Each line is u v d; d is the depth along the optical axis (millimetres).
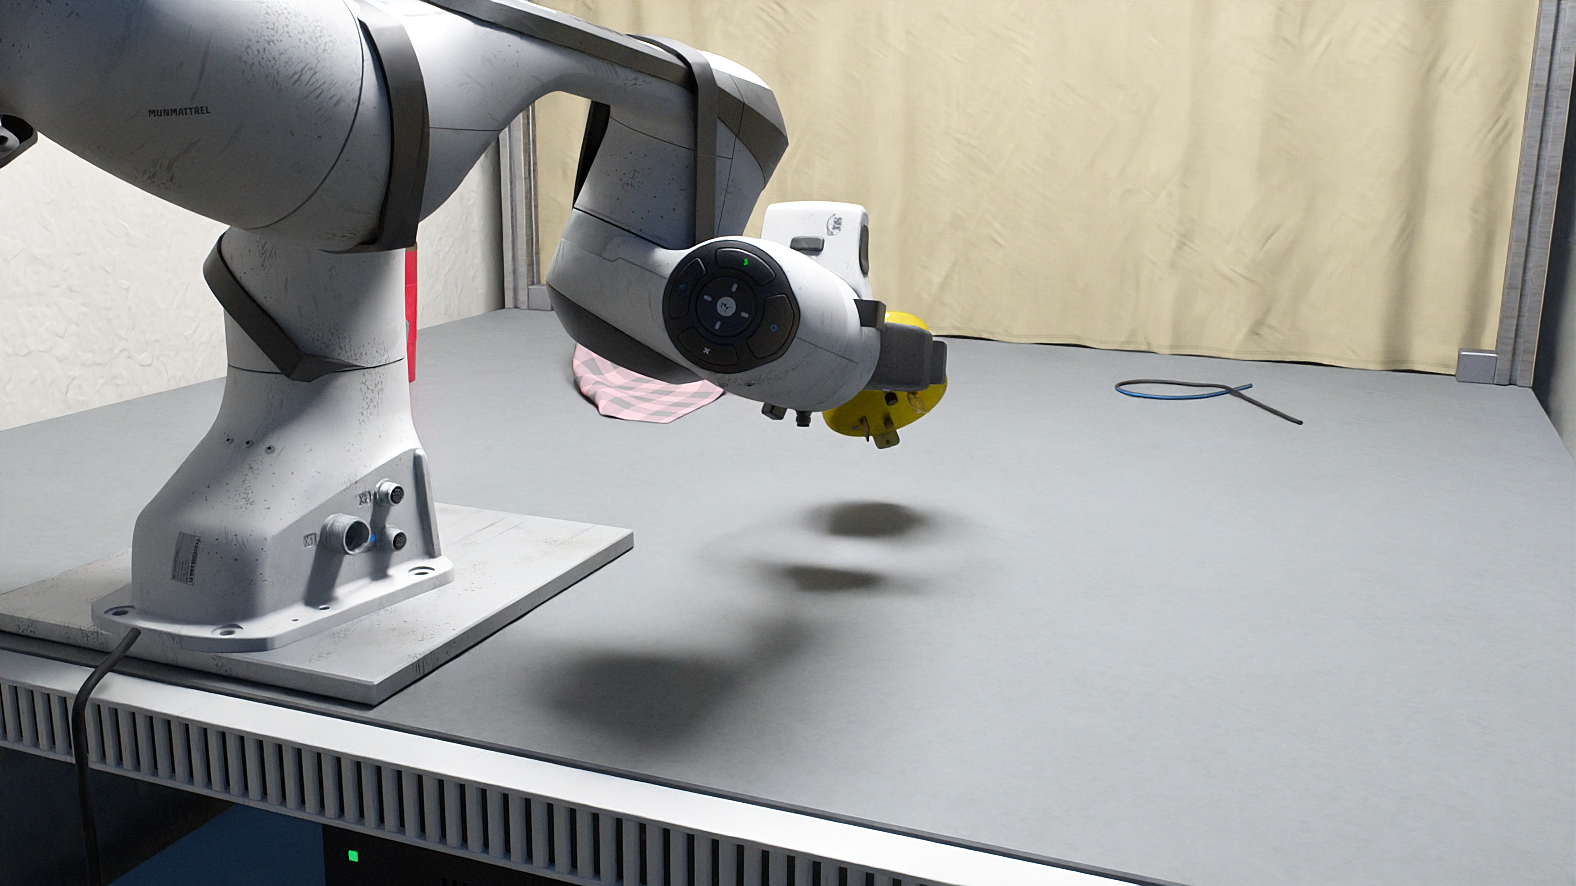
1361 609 923
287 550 821
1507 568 1009
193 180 551
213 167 547
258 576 807
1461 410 1525
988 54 1858
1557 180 1598
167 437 1329
